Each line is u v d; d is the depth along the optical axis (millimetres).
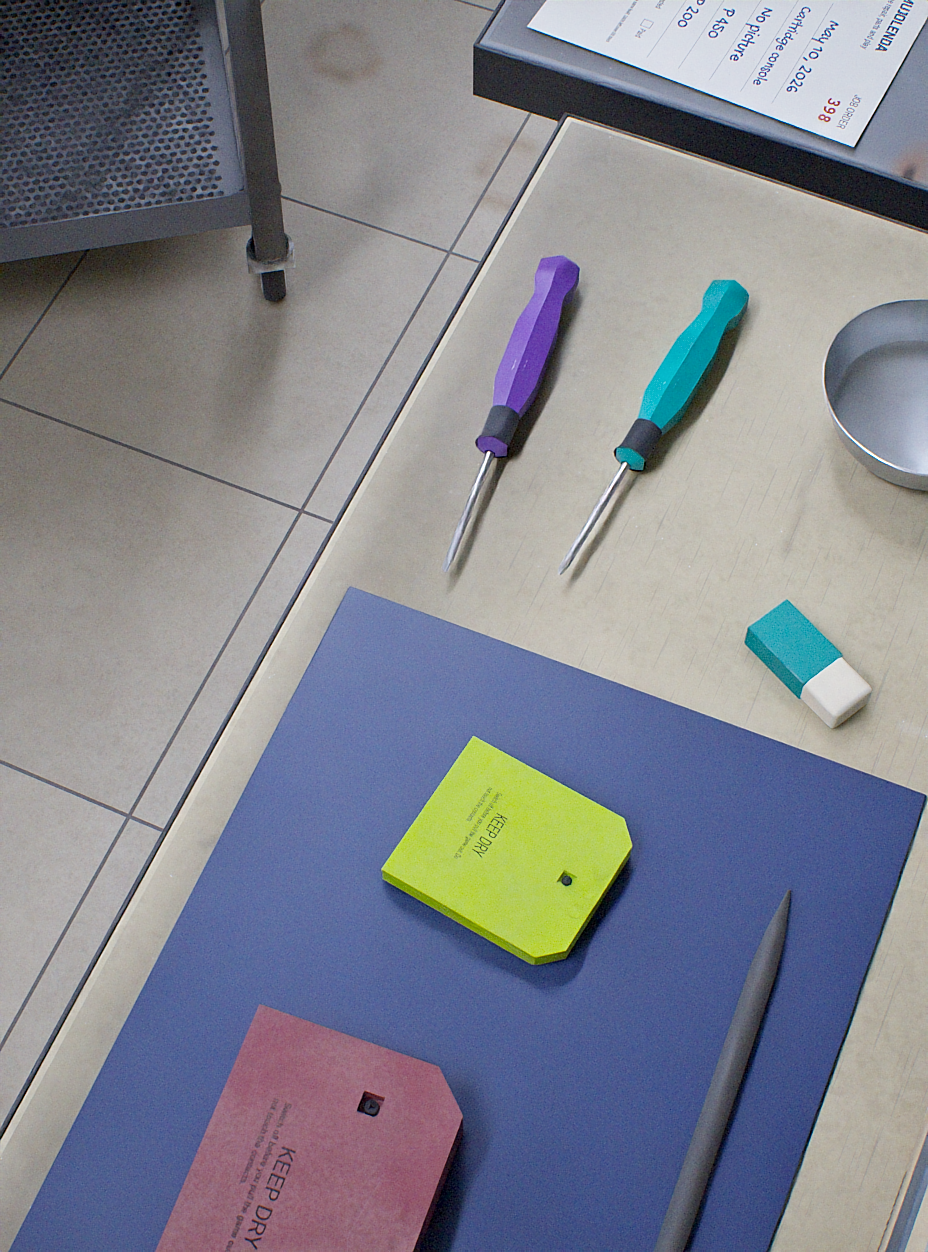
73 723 1597
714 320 764
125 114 1731
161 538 1681
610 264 795
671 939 656
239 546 1677
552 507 740
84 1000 648
